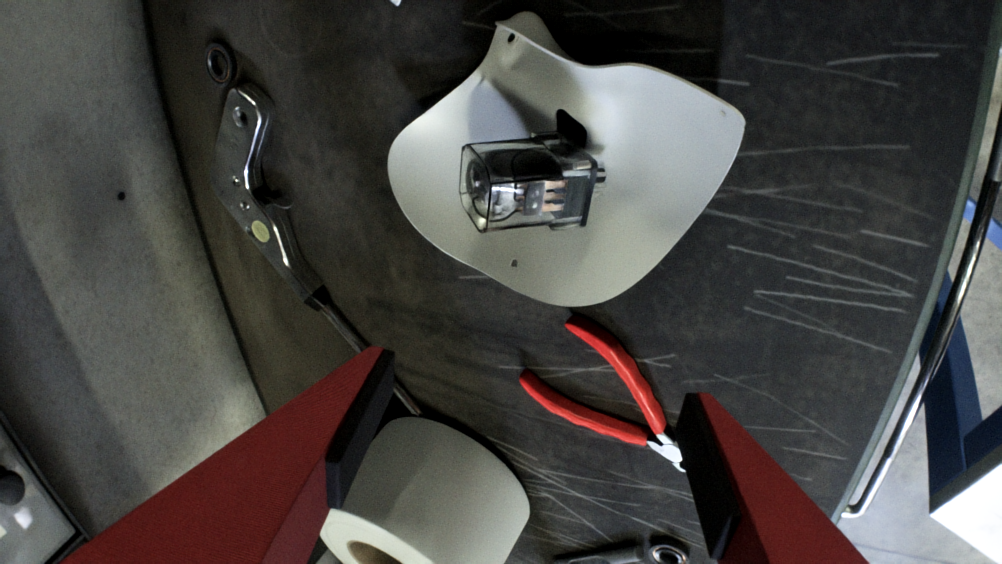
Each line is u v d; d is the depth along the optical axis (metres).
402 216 0.391
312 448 0.074
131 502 0.512
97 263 0.447
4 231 0.357
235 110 0.390
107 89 0.417
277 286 0.506
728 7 0.234
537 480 0.471
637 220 0.297
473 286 0.393
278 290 0.509
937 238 0.235
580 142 0.304
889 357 0.276
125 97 0.436
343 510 0.416
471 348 0.425
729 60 0.246
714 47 0.247
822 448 0.325
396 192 0.327
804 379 0.309
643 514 0.432
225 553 0.054
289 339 0.542
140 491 0.522
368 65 0.340
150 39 0.426
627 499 0.432
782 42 0.231
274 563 0.058
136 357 0.502
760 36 0.234
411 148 0.327
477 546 0.423
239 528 0.058
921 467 1.288
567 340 0.378
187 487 0.062
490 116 0.315
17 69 0.334
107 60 0.409
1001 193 0.907
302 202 0.432
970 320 1.059
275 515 0.061
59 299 0.417
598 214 0.307
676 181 0.278
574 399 0.403
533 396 0.401
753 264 0.291
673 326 0.334
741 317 0.310
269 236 0.442
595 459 0.425
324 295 0.466
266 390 0.623
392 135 0.360
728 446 0.086
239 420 0.640
